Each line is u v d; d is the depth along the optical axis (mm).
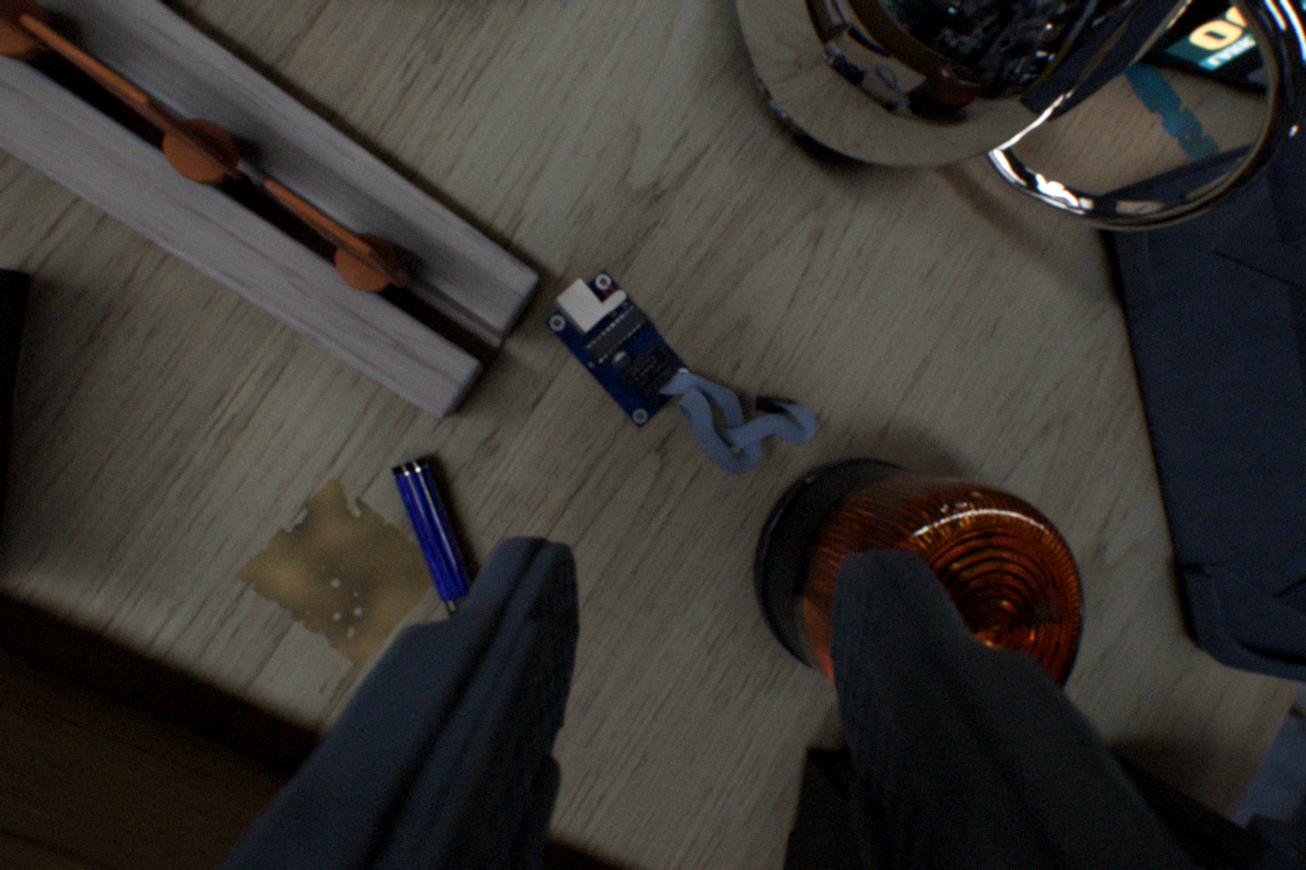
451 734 53
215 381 198
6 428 183
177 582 199
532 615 72
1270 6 137
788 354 250
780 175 244
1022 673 59
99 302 189
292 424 204
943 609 70
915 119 169
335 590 211
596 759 239
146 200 165
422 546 206
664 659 244
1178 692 320
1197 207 177
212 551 201
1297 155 230
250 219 172
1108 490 299
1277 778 1233
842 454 259
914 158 192
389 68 205
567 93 221
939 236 265
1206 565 296
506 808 62
